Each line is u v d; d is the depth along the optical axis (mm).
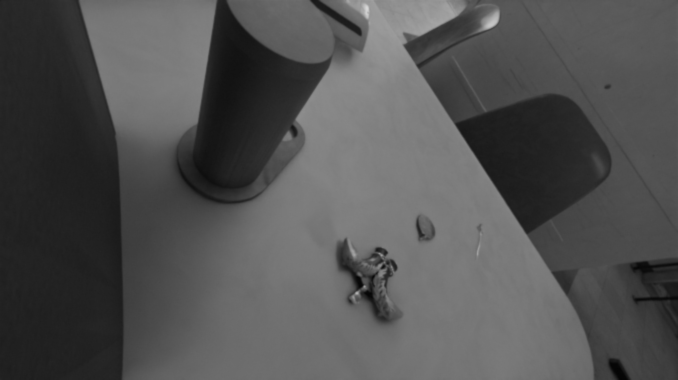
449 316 260
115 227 133
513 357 286
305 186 230
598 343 1949
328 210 233
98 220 97
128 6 208
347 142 279
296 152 231
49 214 55
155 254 156
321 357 183
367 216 254
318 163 247
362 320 209
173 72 206
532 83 764
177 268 159
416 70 429
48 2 63
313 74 107
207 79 120
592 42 655
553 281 397
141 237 156
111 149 139
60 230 60
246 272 178
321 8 296
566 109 648
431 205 313
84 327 73
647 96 609
